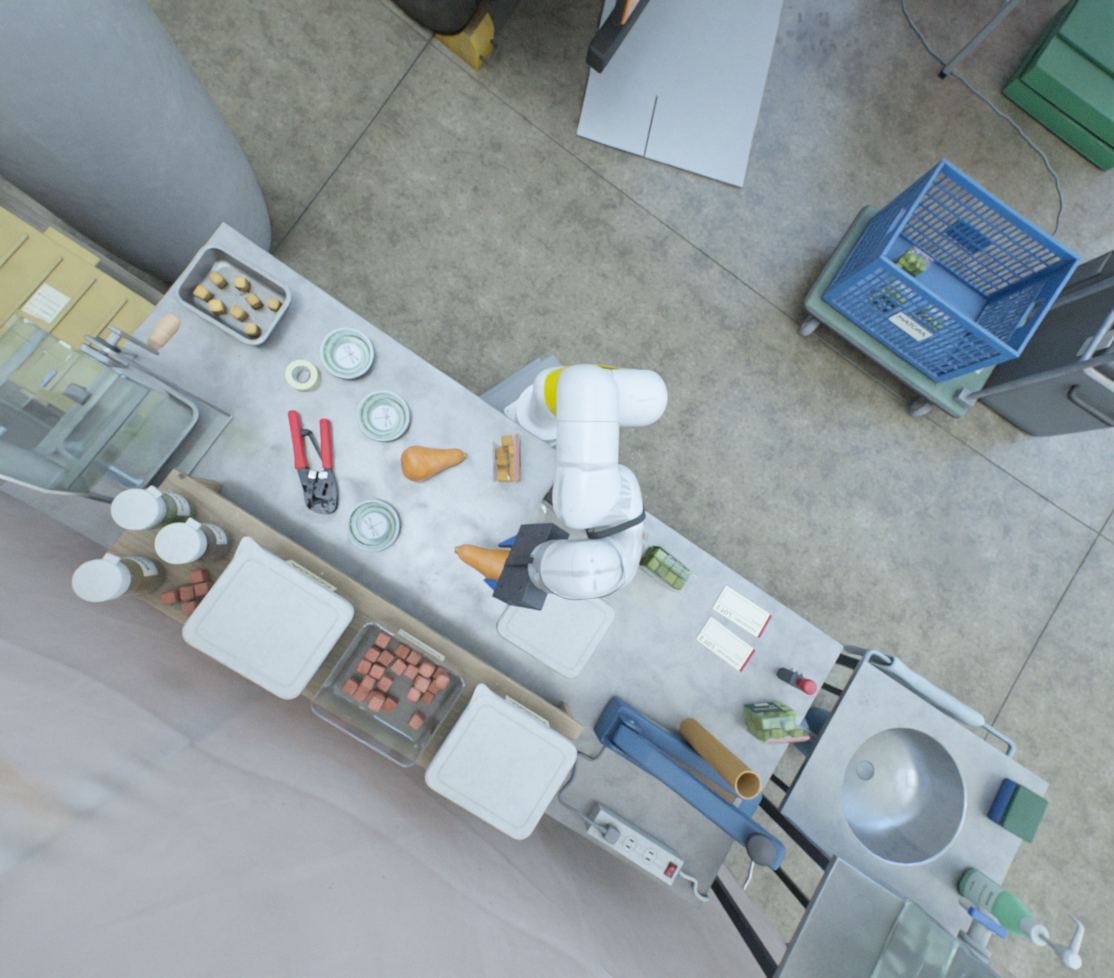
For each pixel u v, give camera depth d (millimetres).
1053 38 2019
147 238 1343
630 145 1901
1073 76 2023
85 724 660
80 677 731
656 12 1939
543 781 785
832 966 876
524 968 735
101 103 1041
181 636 989
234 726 844
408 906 696
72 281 1059
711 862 1016
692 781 830
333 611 757
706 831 1018
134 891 514
